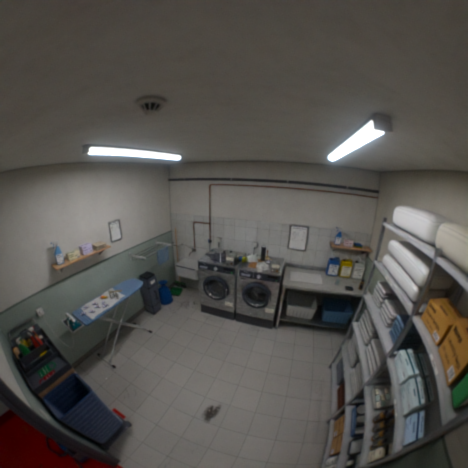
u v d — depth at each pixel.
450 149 0.394
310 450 0.883
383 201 2.089
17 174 1.039
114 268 2.478
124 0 0.079
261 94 0.503
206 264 2.863
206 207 3.339
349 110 0.506
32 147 0.661
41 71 0.154
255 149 1.685
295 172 2.649
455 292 0.588
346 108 0.496
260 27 0.196
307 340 2.504
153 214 3.189
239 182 3.003
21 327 1.063
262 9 0.144
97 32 0.137
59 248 1.562
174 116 0.722
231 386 1.835
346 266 2.562
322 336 2.543
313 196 2.648
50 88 0.246
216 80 0.419
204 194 3.284
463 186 0.550
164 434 1.144
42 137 0.582
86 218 1.975
